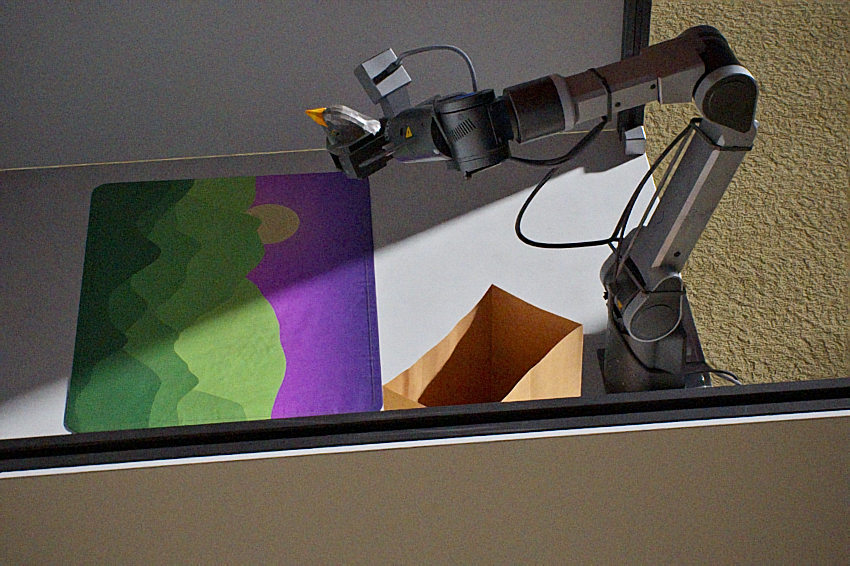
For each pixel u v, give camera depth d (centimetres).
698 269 373.2
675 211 211.3
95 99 256.3
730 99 199.2
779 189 391.1
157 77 254.9
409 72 257.6
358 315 238.4
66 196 257.6
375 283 242.9
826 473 127.4
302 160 262.5
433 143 200.4
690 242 213.0
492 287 196.8
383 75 206.2
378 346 234.2
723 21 436.9
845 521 130.4
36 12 247.3
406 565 129.7
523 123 196.3
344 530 127.1
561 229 250.4
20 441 124.0
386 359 232.6
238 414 225.9
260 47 253.2
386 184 258.2
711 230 381.9
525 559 130.3
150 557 127.2
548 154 262.4
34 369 232.6
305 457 122.6
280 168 261.3
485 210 253.6
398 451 122.9
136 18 249.0
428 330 236.4
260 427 124.4
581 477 125.8
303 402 227.2
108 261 247.1
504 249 247.6
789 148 401.2
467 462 124.1
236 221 252.7
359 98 259.6
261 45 253.0
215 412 226.2
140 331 237.0
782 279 370.5
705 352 355.7
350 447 122.9
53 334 237.2
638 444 124.3
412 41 254.6
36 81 253.8
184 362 232.7
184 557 127.4
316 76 256.8
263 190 257.5
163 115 258.7
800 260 374.6
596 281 242.6
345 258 246.6
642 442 124.2
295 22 251.3
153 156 262.8
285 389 228.9
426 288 242.2
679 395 125.9
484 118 195.7
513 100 196.4
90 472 121.9
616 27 255.8
